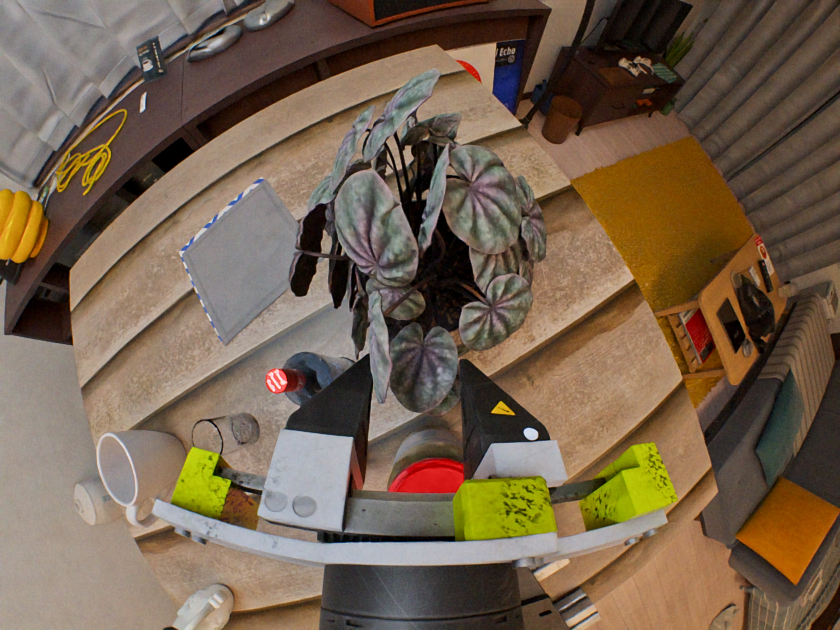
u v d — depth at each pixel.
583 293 0.331
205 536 0.057
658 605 0.937
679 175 1.412
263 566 0.260
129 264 0.326
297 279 0.135
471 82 0.392
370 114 0.123
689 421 0.304
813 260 0.976
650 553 0.268
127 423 0.283
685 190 1.393
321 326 0.317
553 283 0.332
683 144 1.486
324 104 0.378
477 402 0.115
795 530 0.428
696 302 0.938
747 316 0.859
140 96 0.410
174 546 0.253
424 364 0.156
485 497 0.063
